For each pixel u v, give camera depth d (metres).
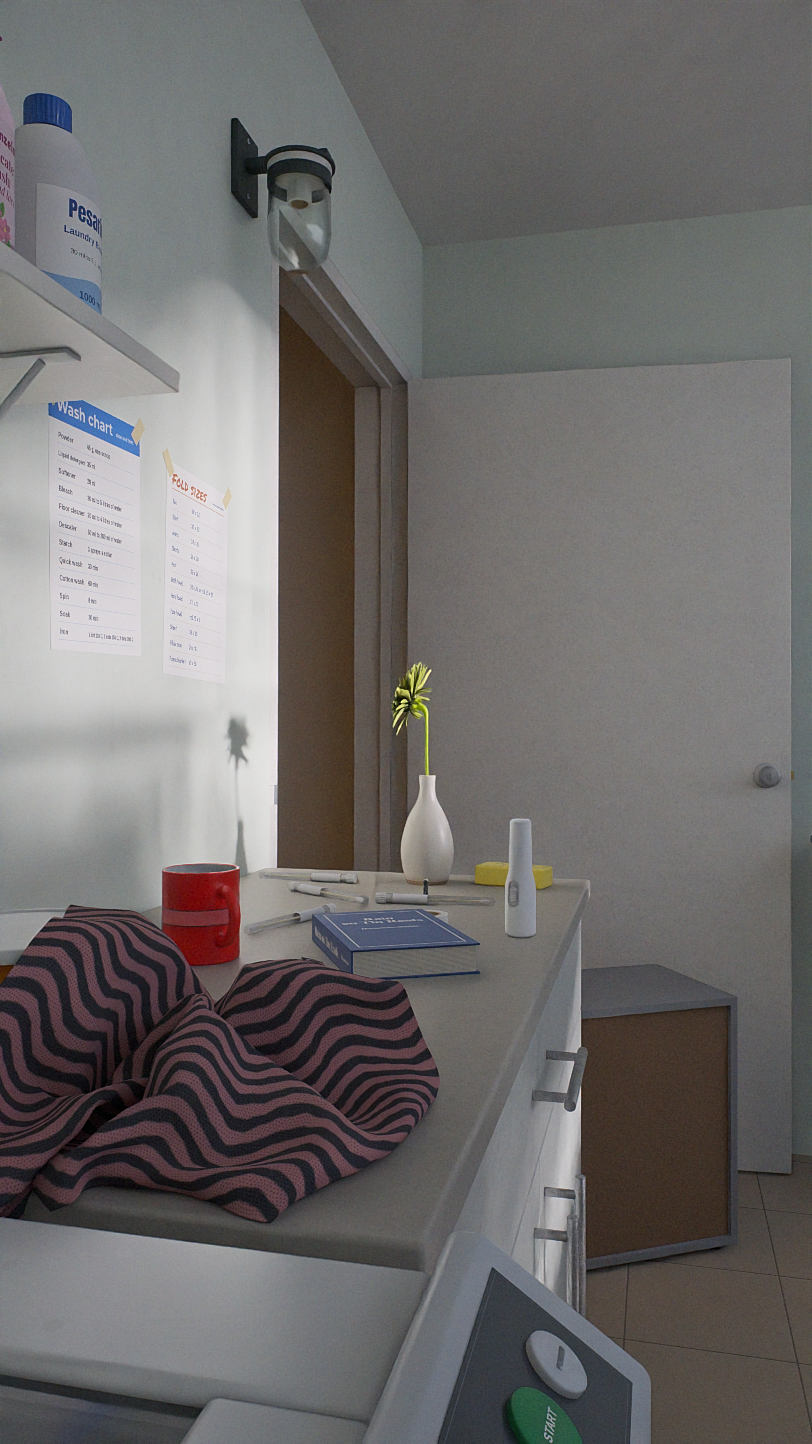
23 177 0.896
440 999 0.928
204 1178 0.529
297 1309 0.402
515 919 1.195
